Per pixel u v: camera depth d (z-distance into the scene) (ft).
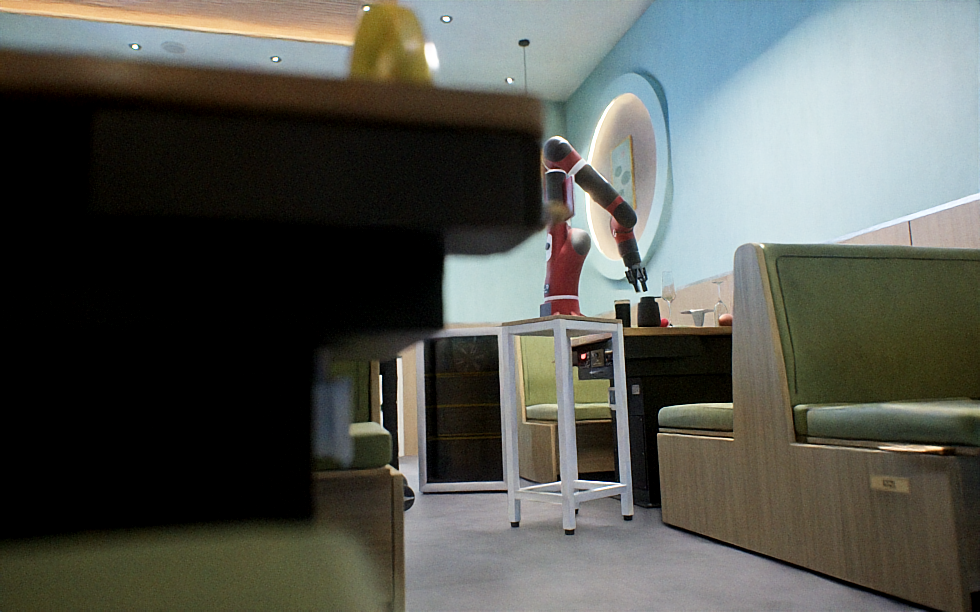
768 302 6.604
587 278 21.826
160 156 1.754
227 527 2.337
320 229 1.902
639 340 9.469
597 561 6.777
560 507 10.124
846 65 11.179
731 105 14.139
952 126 9.373
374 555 4.818
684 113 15.854
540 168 2.033
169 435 2.326
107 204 1.707
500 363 12.141
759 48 13.281
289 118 1.853
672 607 5.249
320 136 1.869
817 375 6.549
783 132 12.629
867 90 10.768
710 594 5.546
